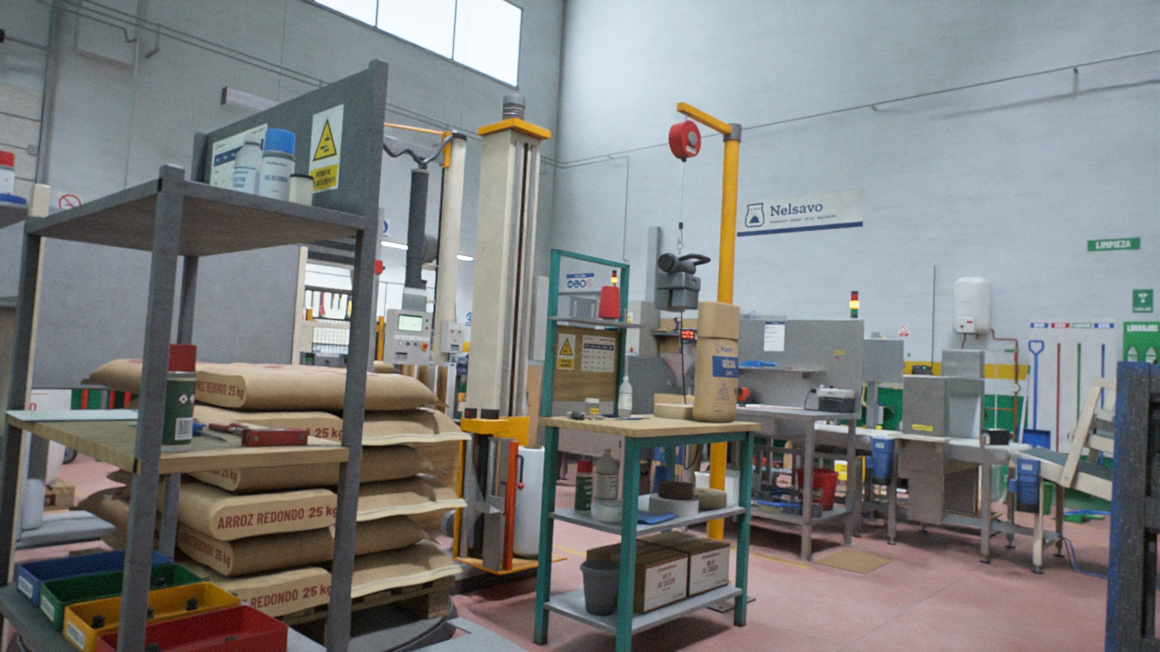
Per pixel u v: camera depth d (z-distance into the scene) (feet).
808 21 29.655
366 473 8.720
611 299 10.124
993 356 24.323
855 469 16.939
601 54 36.968
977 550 16.125
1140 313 21.846
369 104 4.574
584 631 9.939
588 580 9.021
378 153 4.575
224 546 7.695
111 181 23.669
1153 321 21.616
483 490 11.588
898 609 11.644
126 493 8.792
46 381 10.446
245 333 12.499
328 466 8.348
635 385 18.322
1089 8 23.309
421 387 9.279
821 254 28.520
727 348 10.463
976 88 25.314
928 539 16.986
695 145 11.105
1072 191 23.223
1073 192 23.203
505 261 12.449
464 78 34.191
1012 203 24.309
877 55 27.684
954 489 17.558
